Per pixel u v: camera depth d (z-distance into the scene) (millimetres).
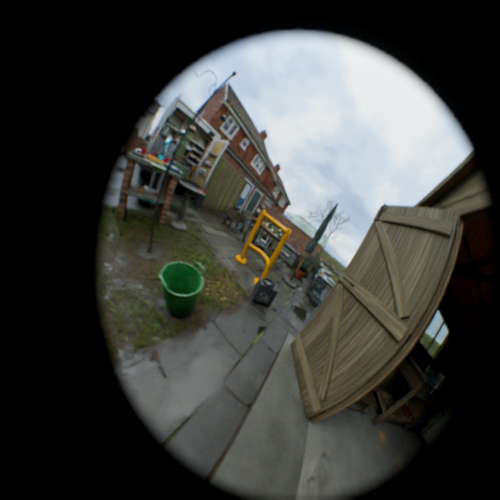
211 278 1236
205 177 2185
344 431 561
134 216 507
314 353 936
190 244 1332
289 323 1698
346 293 959
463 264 443
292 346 1251
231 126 4172
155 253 683
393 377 1099
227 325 951
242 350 857
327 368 730
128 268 315
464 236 338
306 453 334
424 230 482
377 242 860
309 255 5162
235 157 3950
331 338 852
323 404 583
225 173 3007
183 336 538
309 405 656
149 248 600
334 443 439
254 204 7573
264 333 1216
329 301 1100
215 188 3041
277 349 1142
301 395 773
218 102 2682
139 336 232
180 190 2511
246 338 996
